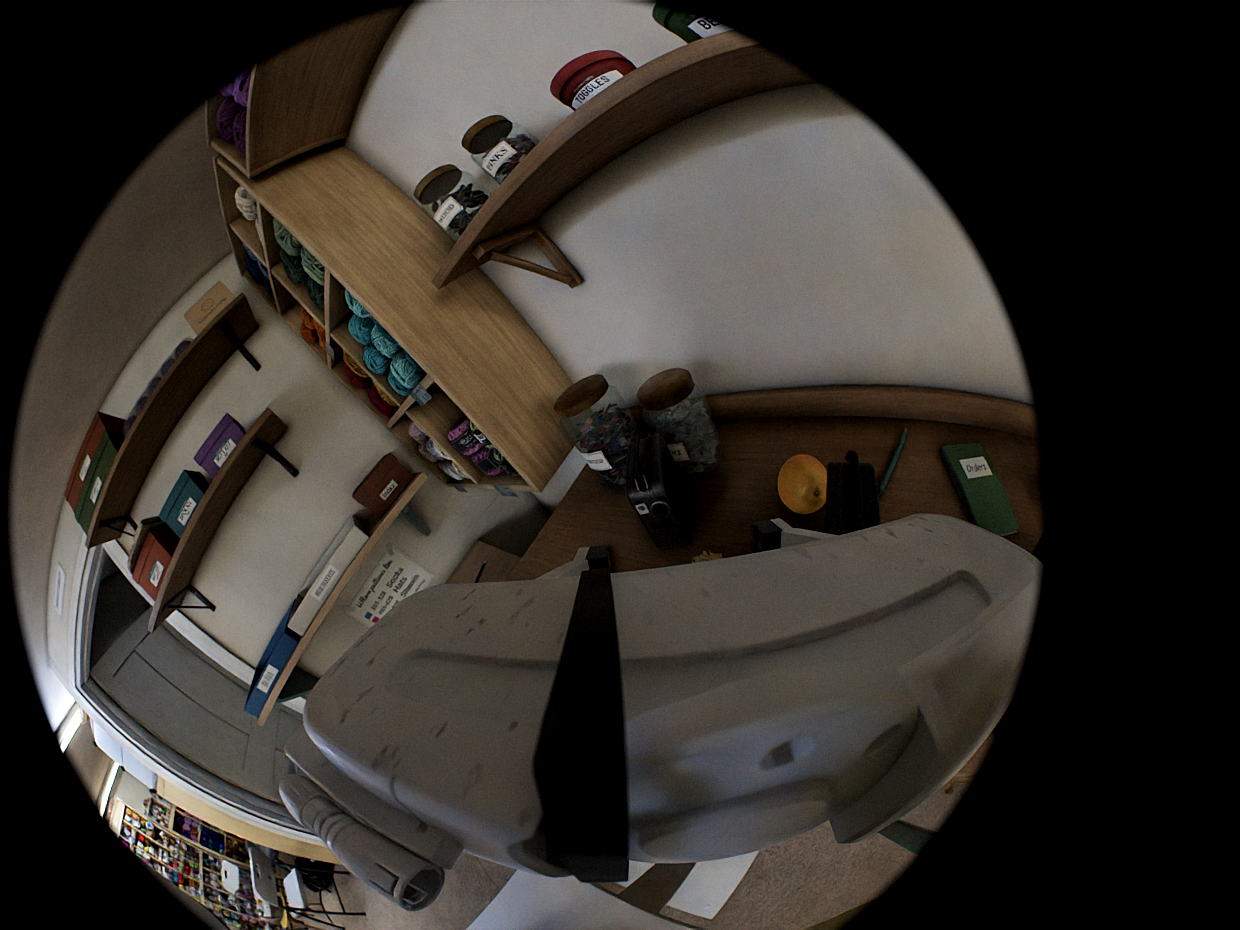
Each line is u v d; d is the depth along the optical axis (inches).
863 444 8.30
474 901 21.99
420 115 6.47
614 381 21.42
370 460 35.65
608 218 10.78
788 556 2.26
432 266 16.21
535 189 8.00
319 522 32.46
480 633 2.69
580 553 4.99
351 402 33.22
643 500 11.90
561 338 20.78
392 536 38.26
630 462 13.04
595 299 16.19
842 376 8.92
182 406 18.10
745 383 14.28
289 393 28.23
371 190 11.87
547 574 4.40
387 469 29.01
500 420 20.77
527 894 7.55
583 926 4.67
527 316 20.60
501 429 20.89
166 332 14.15
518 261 12.85
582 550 5.10
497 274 18.20
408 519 35.50
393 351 20.39
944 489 3.67
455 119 6.84
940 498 3.83
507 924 5.78
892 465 6.43
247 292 21.03
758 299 9.73
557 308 18.48
